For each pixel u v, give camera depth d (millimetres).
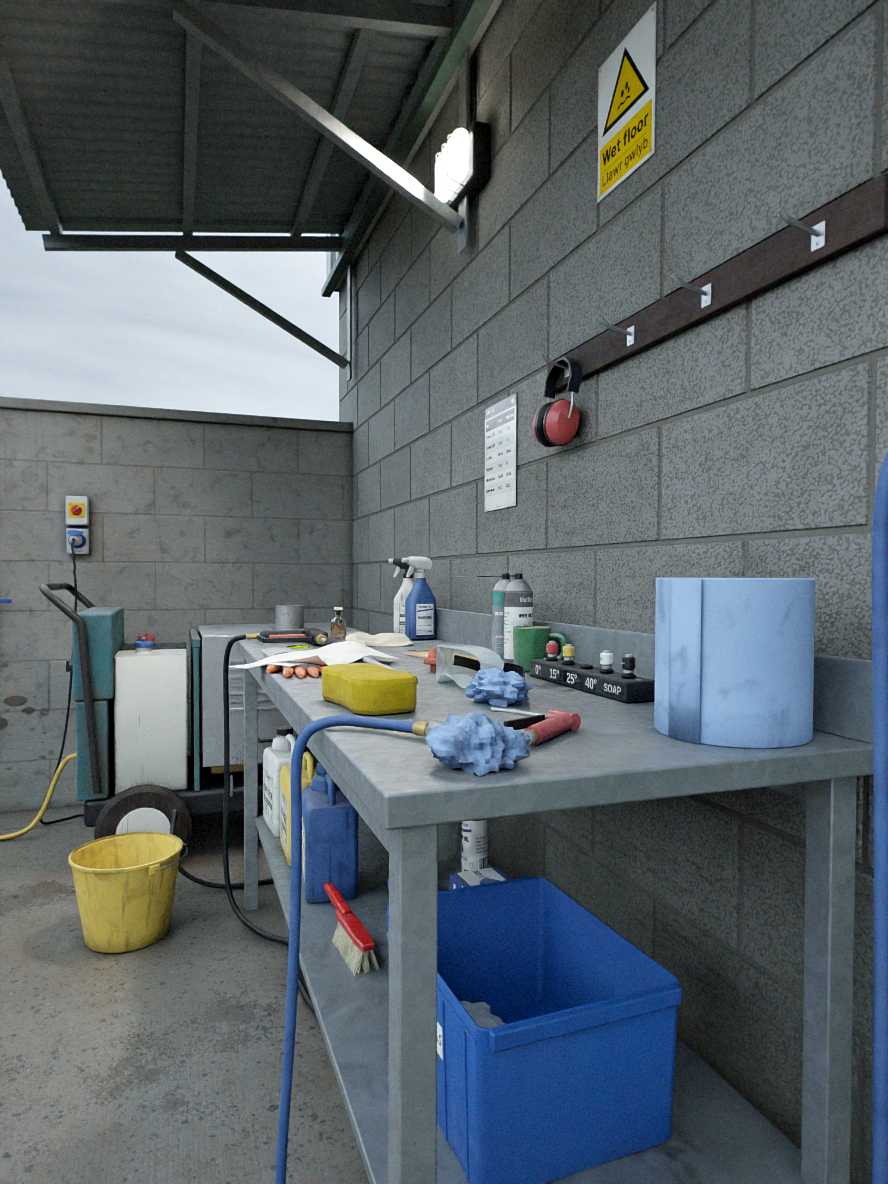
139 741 2684
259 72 2020
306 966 1449
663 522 1384
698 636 886
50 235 3250
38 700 3362
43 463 3344
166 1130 1422
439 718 1050
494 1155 899
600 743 895
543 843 1846
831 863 894
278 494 3696
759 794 1159
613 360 1511
